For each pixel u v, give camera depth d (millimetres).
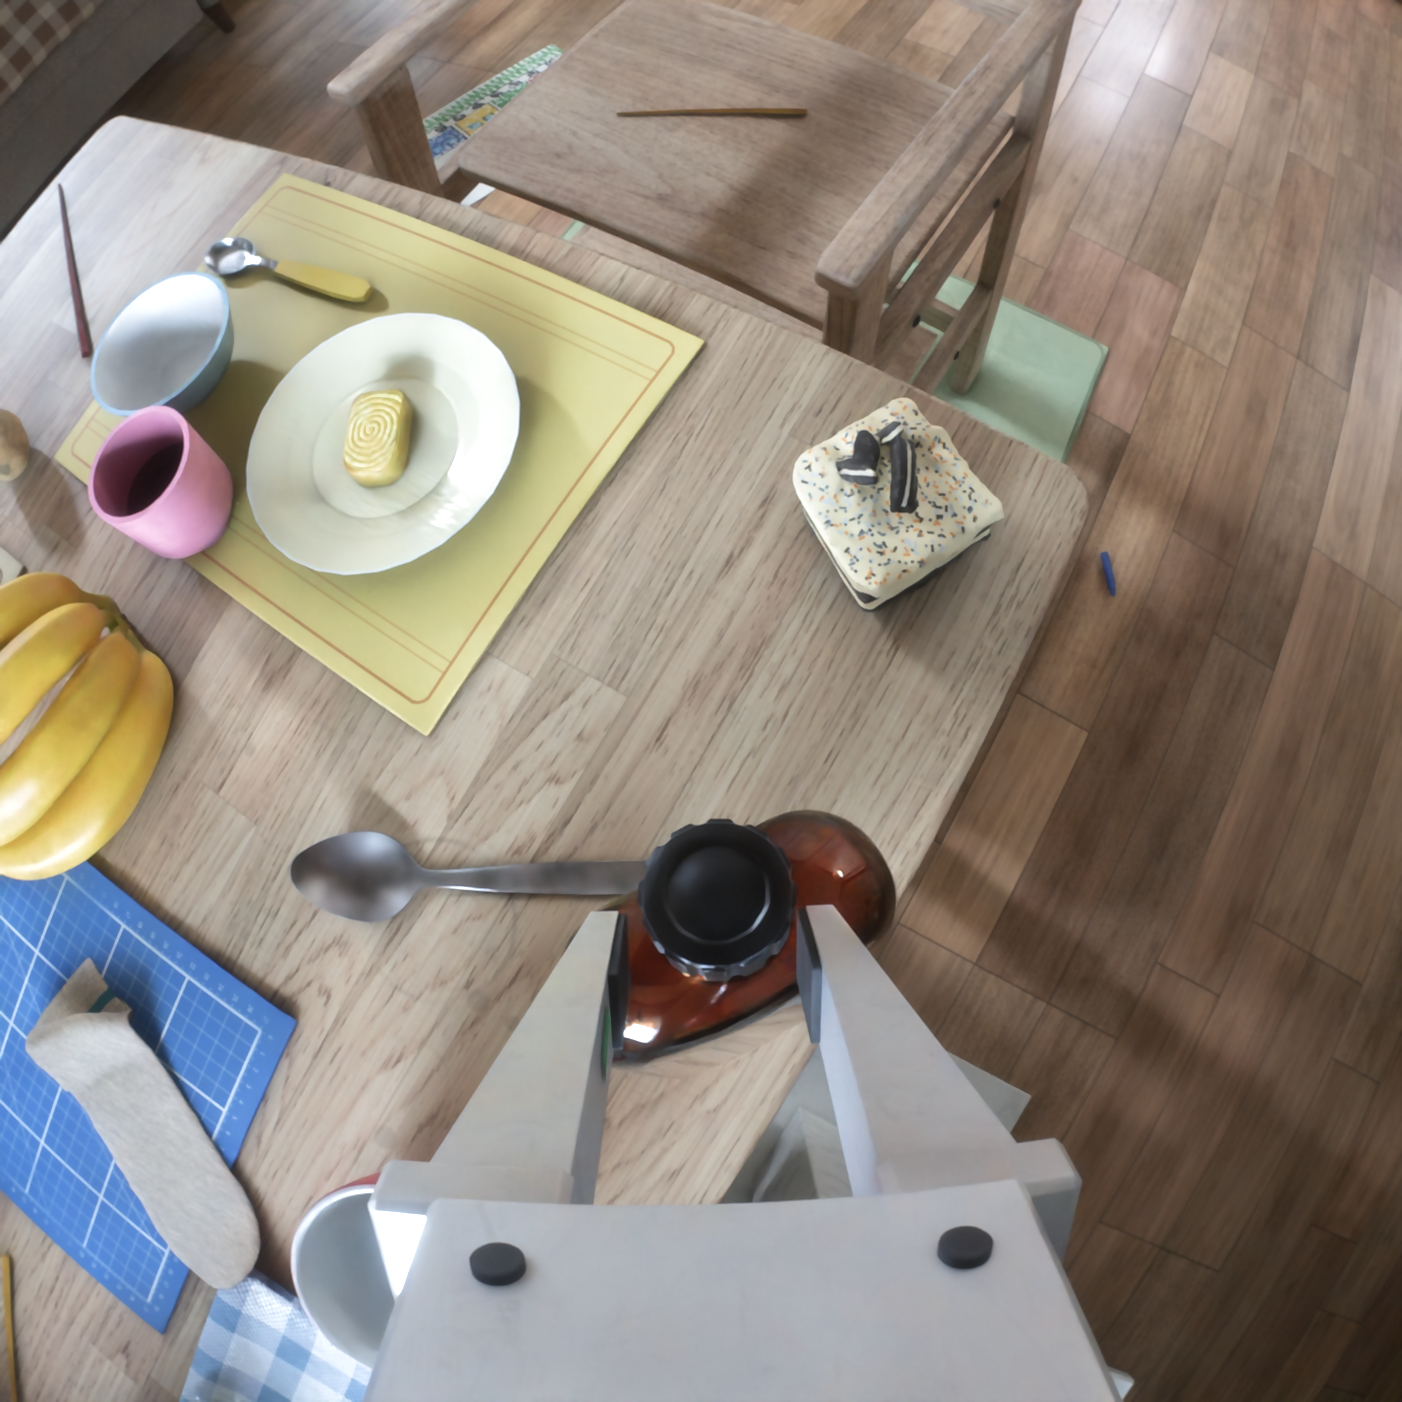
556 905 448
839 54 803
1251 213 1365
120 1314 400
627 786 459
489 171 788
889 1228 98
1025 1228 95
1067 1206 113
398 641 481
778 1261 93
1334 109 1437
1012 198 877
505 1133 136
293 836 464
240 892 458
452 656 477
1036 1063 1077
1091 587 1218
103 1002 442
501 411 492
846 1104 159
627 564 486
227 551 502
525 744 467
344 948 448
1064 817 1148
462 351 505
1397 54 1495
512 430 486
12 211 1422
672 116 791
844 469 442
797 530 485
